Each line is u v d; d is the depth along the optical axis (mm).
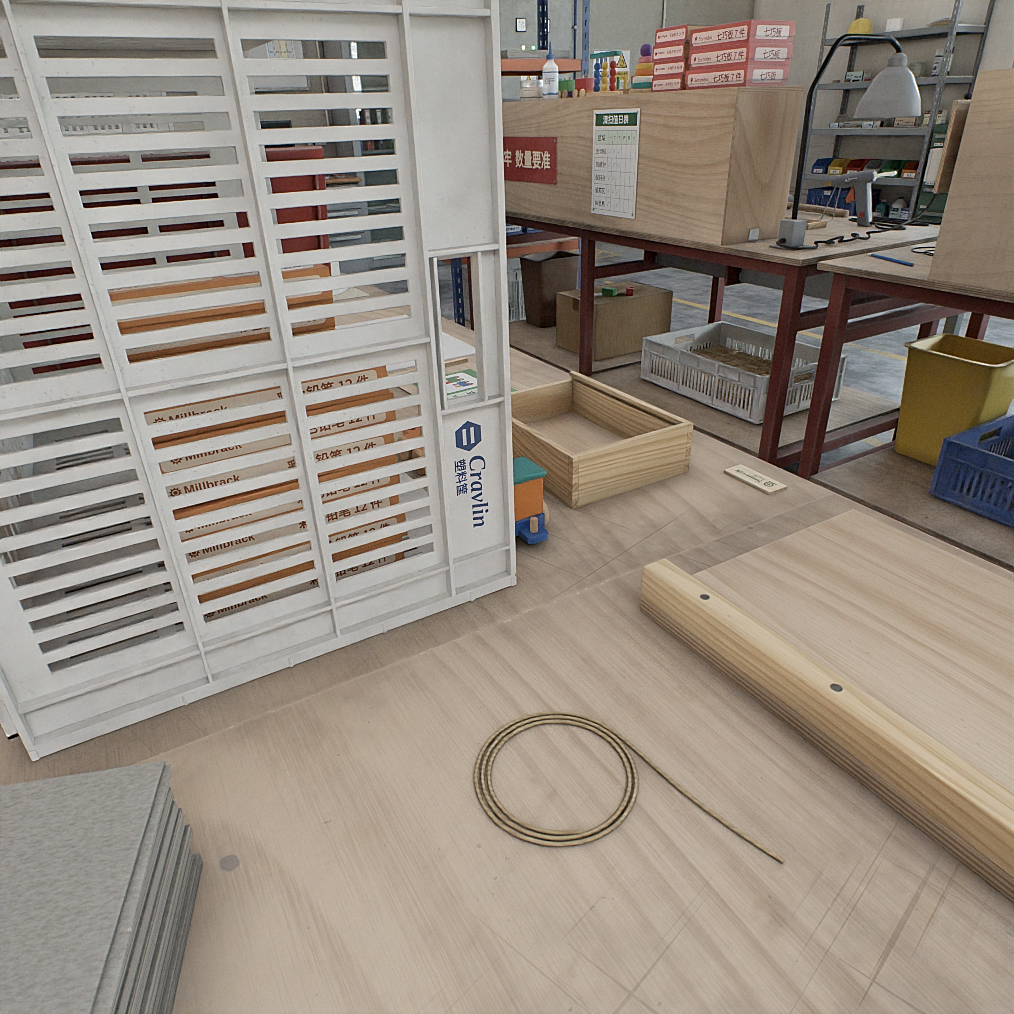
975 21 5677
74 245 395
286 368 477
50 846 343
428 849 424
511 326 3641
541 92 2739
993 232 1462
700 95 2002
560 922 383
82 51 864
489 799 451
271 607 549
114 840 344
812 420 2000
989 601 592
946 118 6042
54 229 919
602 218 2504
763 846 416
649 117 2188
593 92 2506
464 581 638
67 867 333
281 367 472
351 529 632
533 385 1148
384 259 5981
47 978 289
